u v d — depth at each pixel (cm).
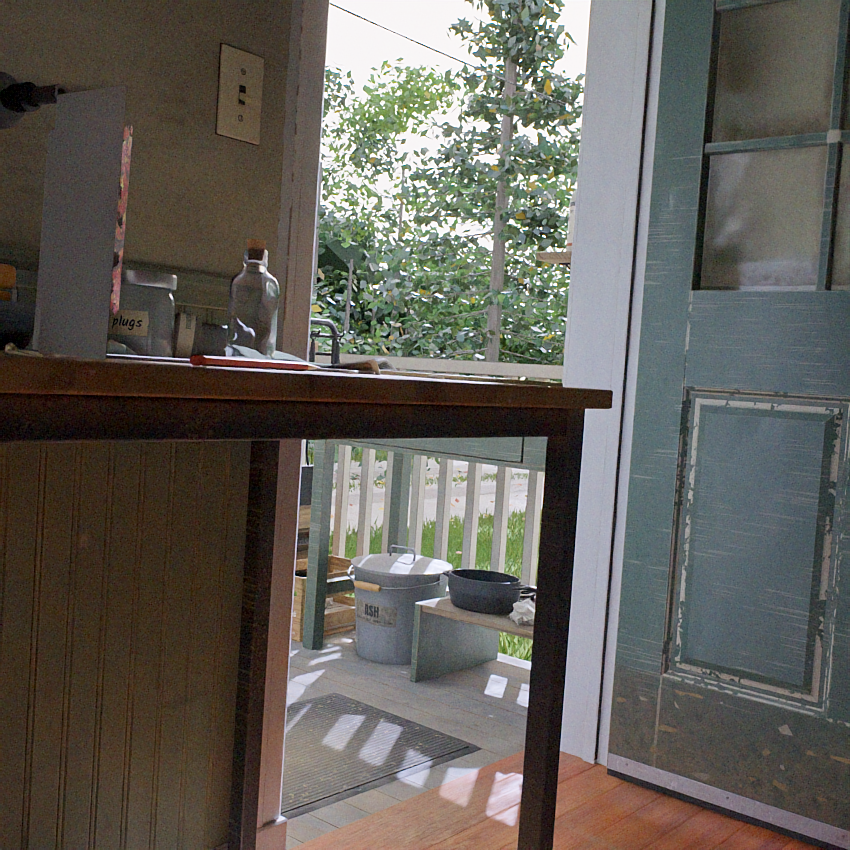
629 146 224.8
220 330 111.4
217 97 130.8
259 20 135.0
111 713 126.1
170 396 63.0
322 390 72.7
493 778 218.0
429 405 86.1
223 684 139.4
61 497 118.5
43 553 117.3
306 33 138.2
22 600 115.8
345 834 187.4
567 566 104.0
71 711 121.8
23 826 118.3
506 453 261.2
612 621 228.2
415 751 228.9
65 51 114.6
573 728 234.6
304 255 142.1
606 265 229.7
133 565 126.8
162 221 126.1
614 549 228.0
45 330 66.9
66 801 122.3
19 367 55.3
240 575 140.1
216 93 130.7
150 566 128.7
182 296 128.4
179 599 132.5
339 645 313.8
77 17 115.3
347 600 349.1
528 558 312.9
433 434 86.4
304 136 140.3
